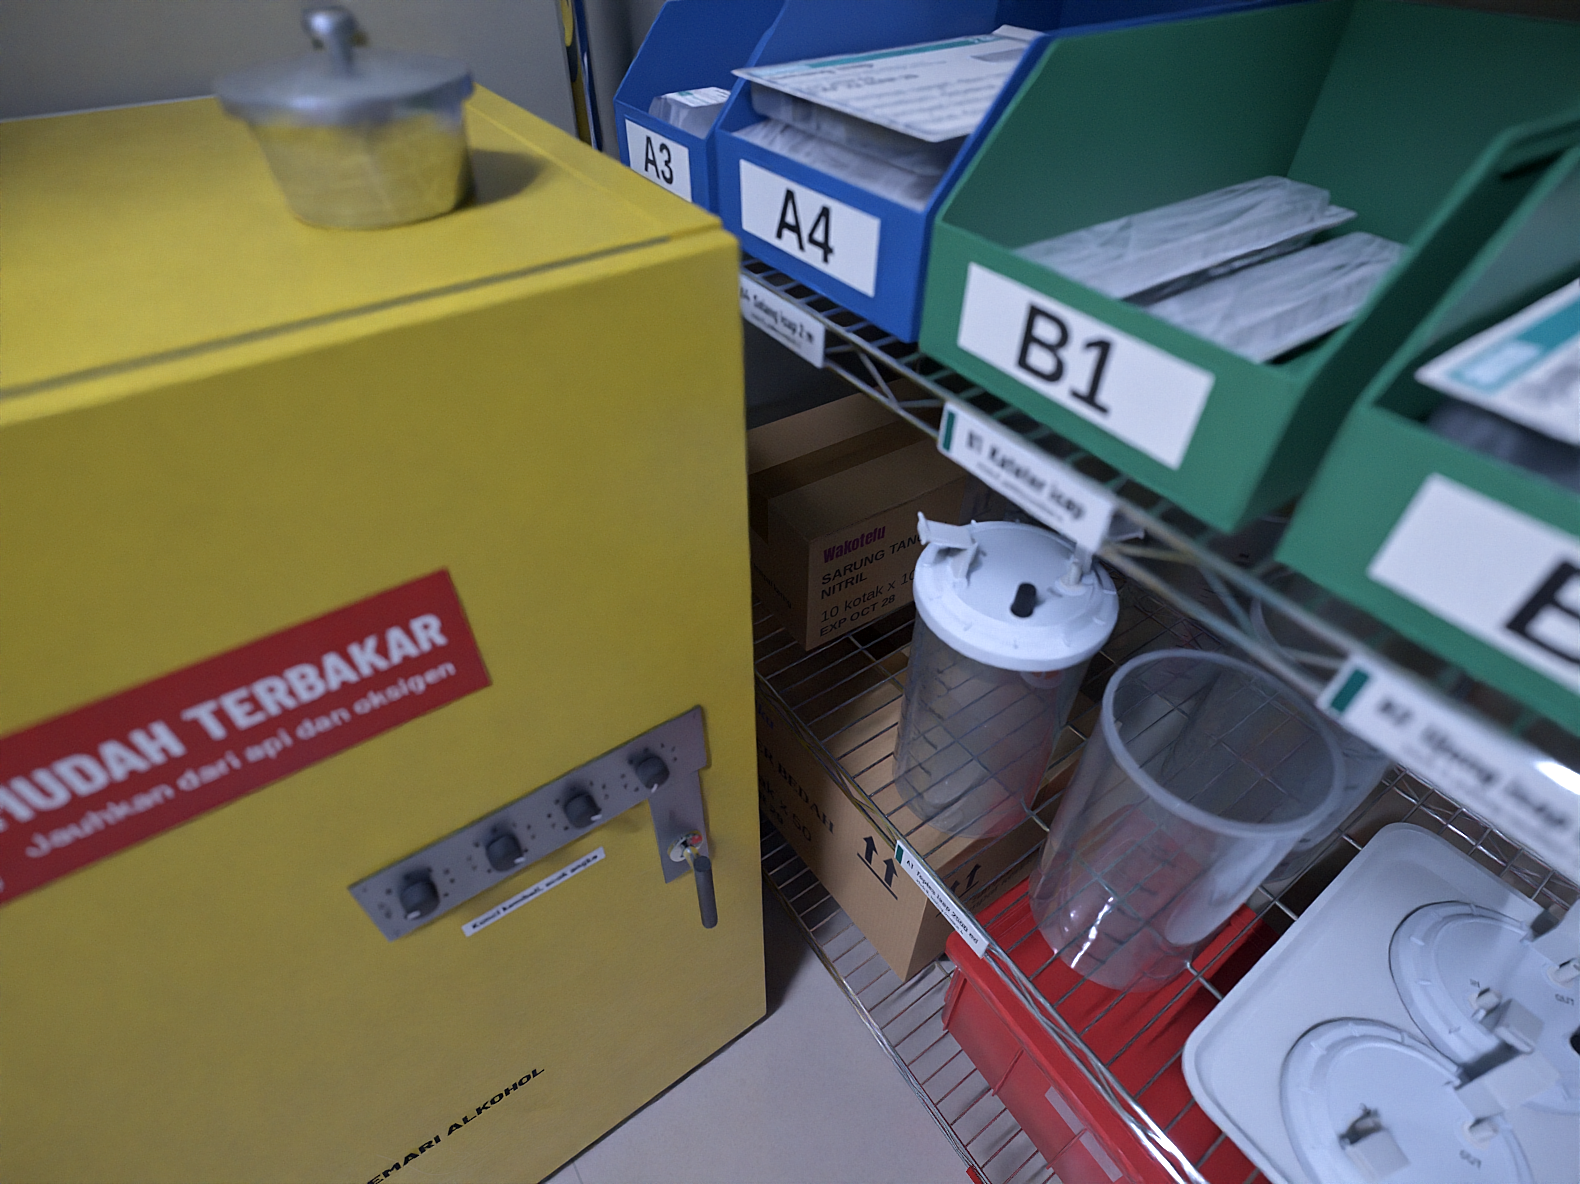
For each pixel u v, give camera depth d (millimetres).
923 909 899
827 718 982
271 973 489
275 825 427
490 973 633
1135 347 355
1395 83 519
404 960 559
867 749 949
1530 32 460
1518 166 297
